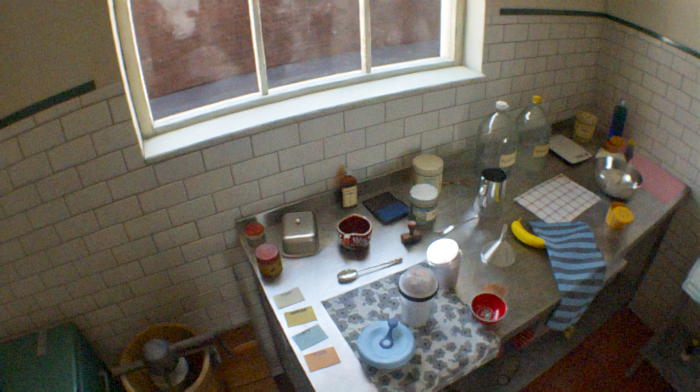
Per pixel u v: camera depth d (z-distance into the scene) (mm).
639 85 1619
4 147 831
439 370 922
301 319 1071
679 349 1446
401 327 977
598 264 1154
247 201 1323
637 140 1736
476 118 1602
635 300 1959
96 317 1254
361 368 945
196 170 1184
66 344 1020
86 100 913
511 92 1617
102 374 1138
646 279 1861
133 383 1084
